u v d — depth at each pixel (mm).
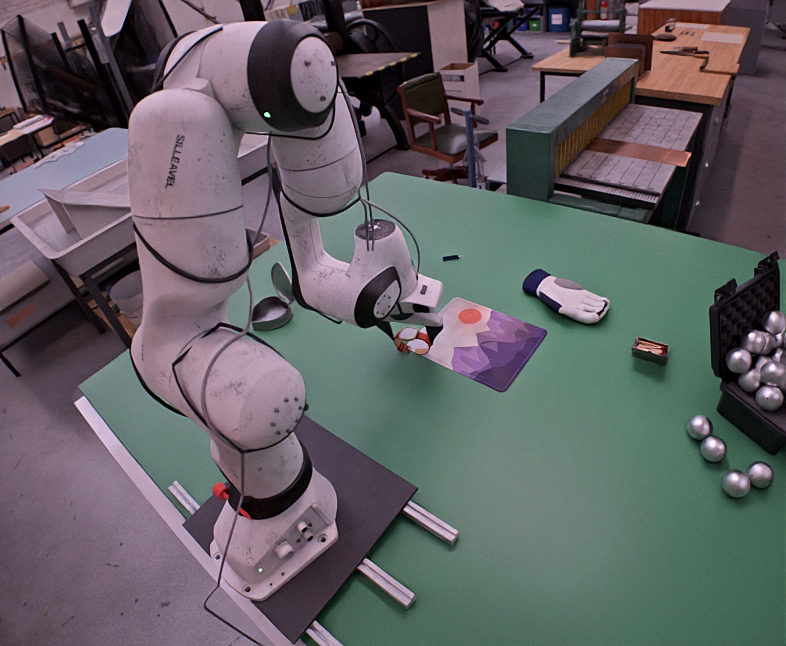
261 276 1338
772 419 653
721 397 738
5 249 4244
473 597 607
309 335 1100
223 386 434
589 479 715
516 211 1405
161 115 363
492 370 928
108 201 1946
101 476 1903
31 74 3757
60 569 1568
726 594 539
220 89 406
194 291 421
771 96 4387
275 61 373
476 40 5663
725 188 2987
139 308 2187
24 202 2390
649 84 2171
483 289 1134
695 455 708
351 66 3490
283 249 1440
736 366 685
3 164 7785
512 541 661
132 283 2353
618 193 1421
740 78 4973
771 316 696
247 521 615
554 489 713
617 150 1674
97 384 1077
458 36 4556
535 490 718
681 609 540
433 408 879
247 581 633
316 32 397
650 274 1081
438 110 3320
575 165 1619
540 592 597
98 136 3354
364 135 4827
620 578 589
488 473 755
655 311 981
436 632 579
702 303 975
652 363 873
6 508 1812
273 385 440
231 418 428
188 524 728
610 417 797
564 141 1522
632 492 683
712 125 2187
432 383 928
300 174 554
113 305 2526
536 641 549
